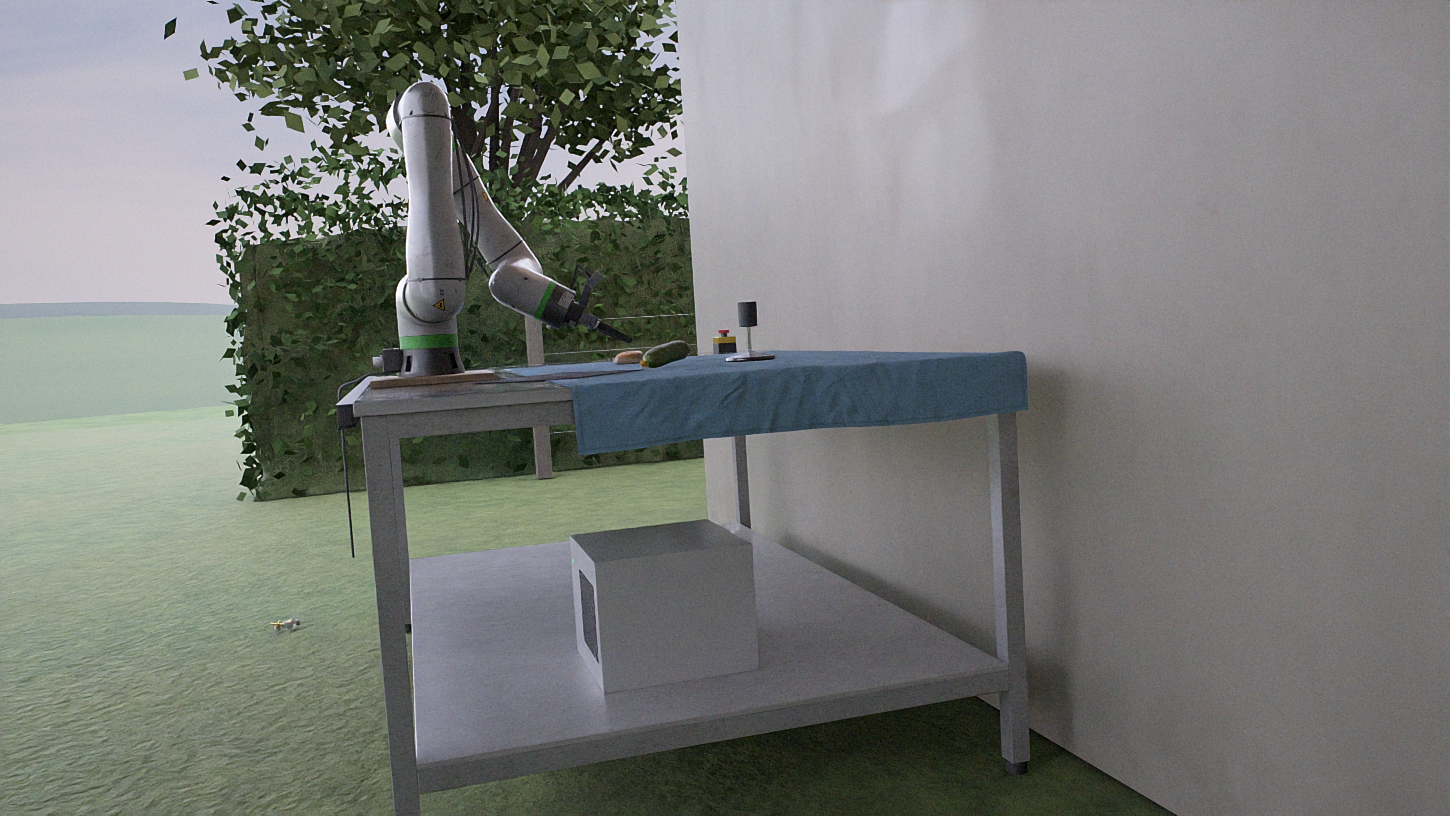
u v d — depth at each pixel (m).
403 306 2.440
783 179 3.666
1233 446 1.794
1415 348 1.462
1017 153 2.326
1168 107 1.876
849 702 2.109
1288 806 1.743
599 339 7.795
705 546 2.251
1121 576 2.103
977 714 2.579
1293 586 1.697
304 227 7.106
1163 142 1.895
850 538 3.363
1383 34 1.471
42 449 12.786
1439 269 1.420
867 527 3.233
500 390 1.940
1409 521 1.492
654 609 2.196
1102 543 2.152
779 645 2.433
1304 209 1.619
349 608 4.016
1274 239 1.678
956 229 2.597
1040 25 2.211
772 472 4.013
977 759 2.321
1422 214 1.437
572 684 2.249
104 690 3.191
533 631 2.674
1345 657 1.613
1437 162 1.411
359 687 3.073
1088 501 2.184
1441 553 1.450
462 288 2.366
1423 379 1.455
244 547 5.428
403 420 1.837
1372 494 1.545
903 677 2.167
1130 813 2.033
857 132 3.080
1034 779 2.205
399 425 1.835
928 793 2.171
